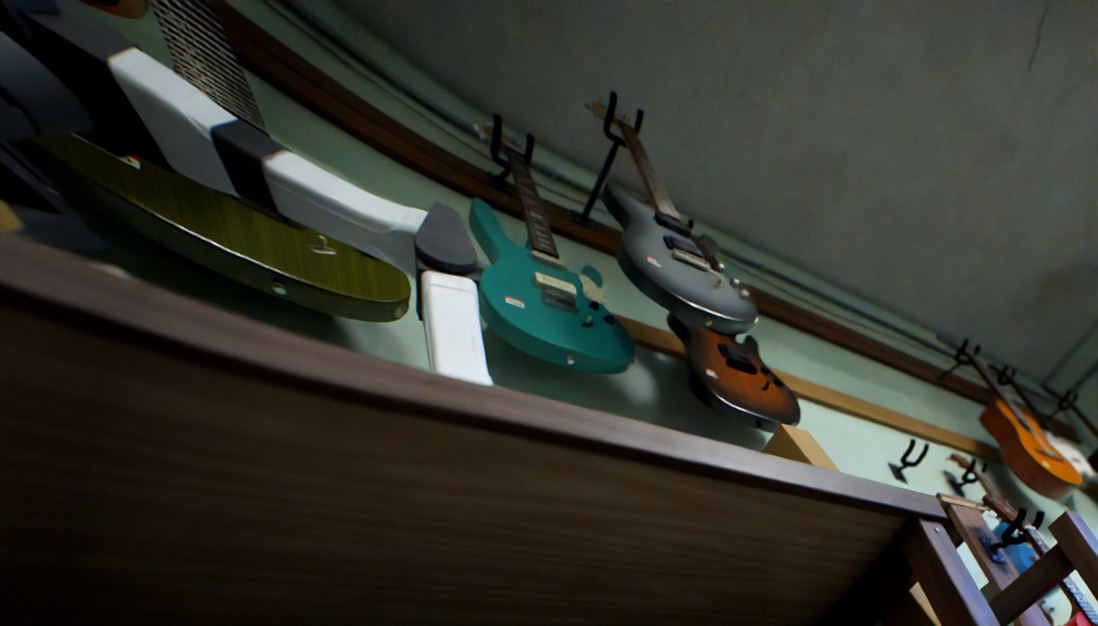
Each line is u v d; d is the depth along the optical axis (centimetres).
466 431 53.3
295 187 79.9
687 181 242.4
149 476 48.8
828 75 231.4
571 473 60.5
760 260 266.8
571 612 76.5
